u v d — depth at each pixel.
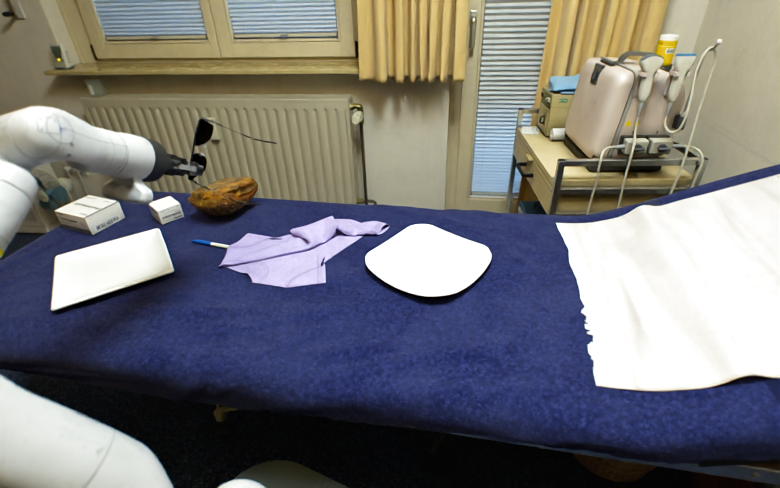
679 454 0.624
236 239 1.132
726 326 0.708
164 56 2.198
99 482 0.443
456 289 0.901
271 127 2.106
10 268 1.045
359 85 2.071
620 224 1.082
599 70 1.359
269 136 2.139
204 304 0.905
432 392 0.699
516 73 2.038
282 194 2.302
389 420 0.716
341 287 0.945
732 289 0.759
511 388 0.699
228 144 2.185
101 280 0.978
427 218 1.193
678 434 0.623
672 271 0.859
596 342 0.781
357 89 2.082
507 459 1.260
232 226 1.191
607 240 1.048
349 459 1.273
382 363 0.752
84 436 0.449
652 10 1.628
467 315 0.857
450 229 1.144
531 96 2.088
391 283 0.927
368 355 0.774
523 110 1.820
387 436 1.333
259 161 2.214
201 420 1.400
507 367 0.740
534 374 0.727
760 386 0.627
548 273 0.966
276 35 2.079
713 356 0.685
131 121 2.187
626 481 1.188
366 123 2.167
